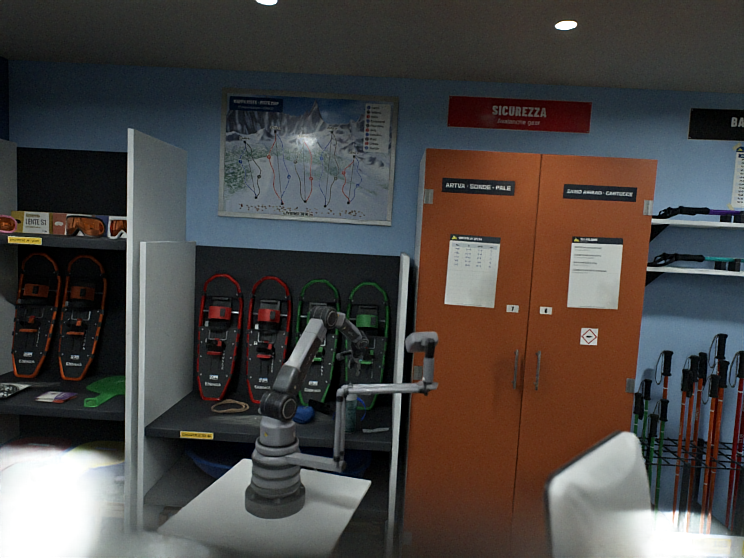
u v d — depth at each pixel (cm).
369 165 256.7
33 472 225.2
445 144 255.4
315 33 202.8
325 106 254.7
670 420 264.7
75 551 6.1
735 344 260.3
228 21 195.7
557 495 96.4
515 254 214.2
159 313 224.7
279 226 261.3
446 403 220.7
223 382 255.7
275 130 256.4
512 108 252.5
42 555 6.1
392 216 259.3
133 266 210.5
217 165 259.4
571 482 97.7
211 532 6.4
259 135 256.9
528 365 218.3
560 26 183.4
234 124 256.7
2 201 253.0
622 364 217.1
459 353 218.6
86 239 209.6
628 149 253.1
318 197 258.8
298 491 173.0
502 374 218.9
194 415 232.7
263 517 6.7
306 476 195.6
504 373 218.9
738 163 252.2
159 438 231.8
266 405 169.1
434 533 6.6
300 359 176.4
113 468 241.3
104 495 7.2
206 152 259.0
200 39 215.9
